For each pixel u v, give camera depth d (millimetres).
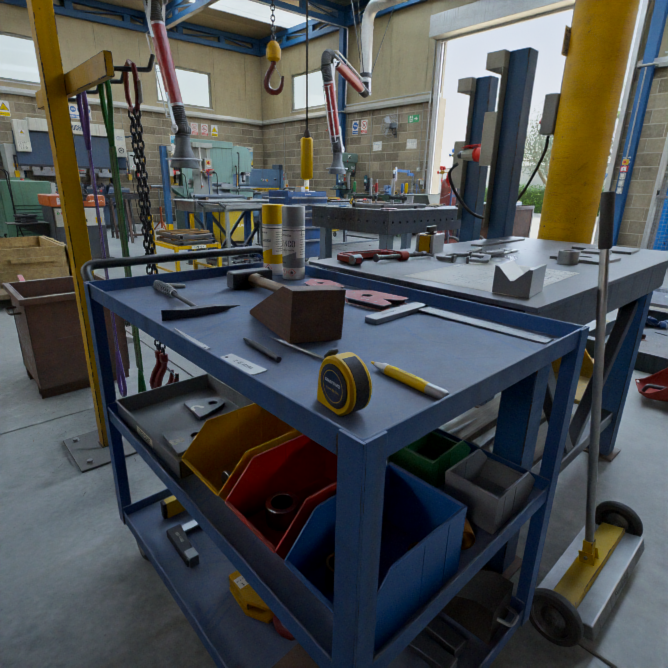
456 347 754
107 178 10747
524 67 1932
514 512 839
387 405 549
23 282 2365
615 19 2045
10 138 9620
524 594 992
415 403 556
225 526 793
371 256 1402
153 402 1222
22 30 9355
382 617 575
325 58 6604
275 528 778
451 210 4290
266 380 612
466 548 751
